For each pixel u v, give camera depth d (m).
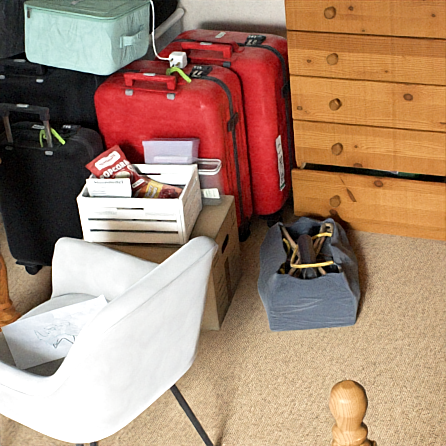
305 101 4.033
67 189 3.877
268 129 4.059
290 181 4.276
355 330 3.746
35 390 2.684
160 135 3.902
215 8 4.568
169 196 3.763
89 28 3.815
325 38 3.884
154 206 3.626
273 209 4.224
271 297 3.737
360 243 4.173
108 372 2.648
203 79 3.870
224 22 4.584
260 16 4.511
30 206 3.979
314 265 3.796
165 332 2.762
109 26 3.801
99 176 3.753
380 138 4.004
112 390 2.696
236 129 3.963
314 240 4.077
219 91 3.835
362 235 4.216
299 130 4.101
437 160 3.970
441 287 3.902
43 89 4.016
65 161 3.819
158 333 2.734
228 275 3.884
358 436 2.201
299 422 3.400
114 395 2.714
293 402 3.477
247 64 3.966
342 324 3.758
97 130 4.125
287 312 3.757
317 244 3.980
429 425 3.339
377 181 4.034
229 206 3.856
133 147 3.972
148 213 3.644
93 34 3.818
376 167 4.068
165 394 3.562
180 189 3.795
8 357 2.974
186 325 2.843
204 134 3.833
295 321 3.762
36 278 4.172
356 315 3.813
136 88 3.848
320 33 3.884
